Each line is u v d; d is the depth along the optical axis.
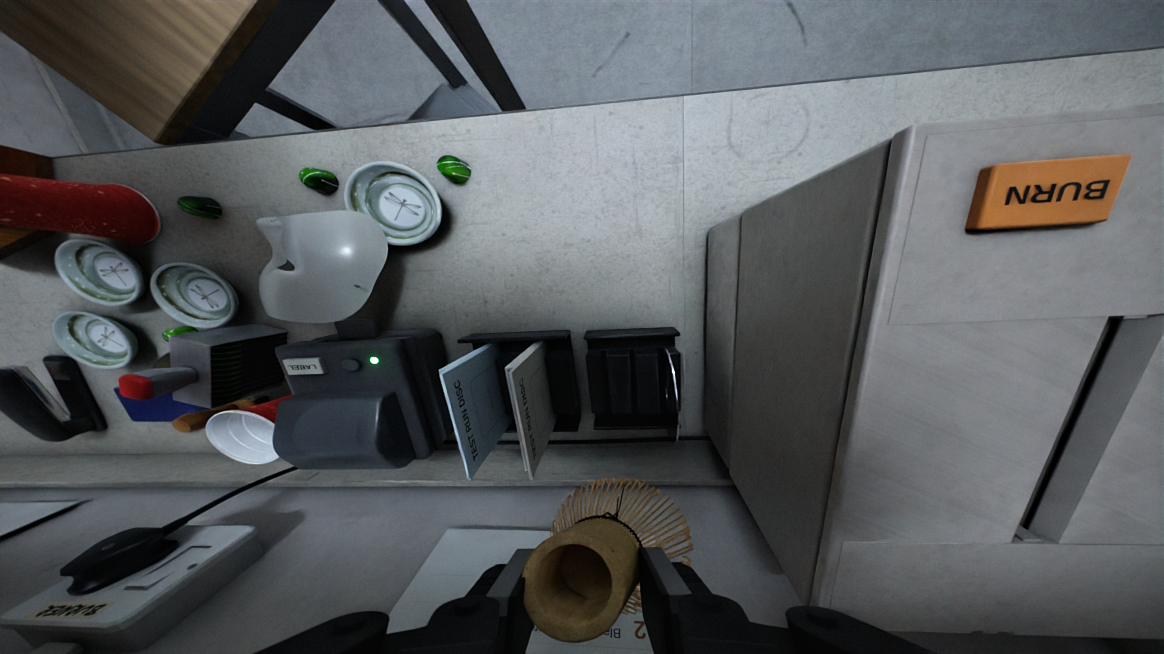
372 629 0.056
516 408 0.256
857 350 0.127
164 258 0.377
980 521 0.144
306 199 0.345
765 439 0.219
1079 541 0.144
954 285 0.112
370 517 0.339
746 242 0.227
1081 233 0.104
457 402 0.270
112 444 0.479
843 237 0.130
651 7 0.956
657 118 0.301
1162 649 0.176
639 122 0.303
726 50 0.978
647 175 0.317
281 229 0.322
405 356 0.314
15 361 0.440
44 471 0.444
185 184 0.348
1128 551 0.144
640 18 0.966
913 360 0.122
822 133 0.296
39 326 0.419
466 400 0.285
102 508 0.379
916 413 0.129
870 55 0.960
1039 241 0.106
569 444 0.427
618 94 1.032
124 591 0.234
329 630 0.056
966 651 0.196
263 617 0.241
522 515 0.330
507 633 0.066
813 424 0.161
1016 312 0.114
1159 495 0.134
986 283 0.111
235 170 0.340
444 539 0.295
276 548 0.305
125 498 0.395
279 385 0.414
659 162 0.312
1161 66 0.266
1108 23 0.904
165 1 0.299
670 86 1.016
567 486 0.371
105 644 0.221
